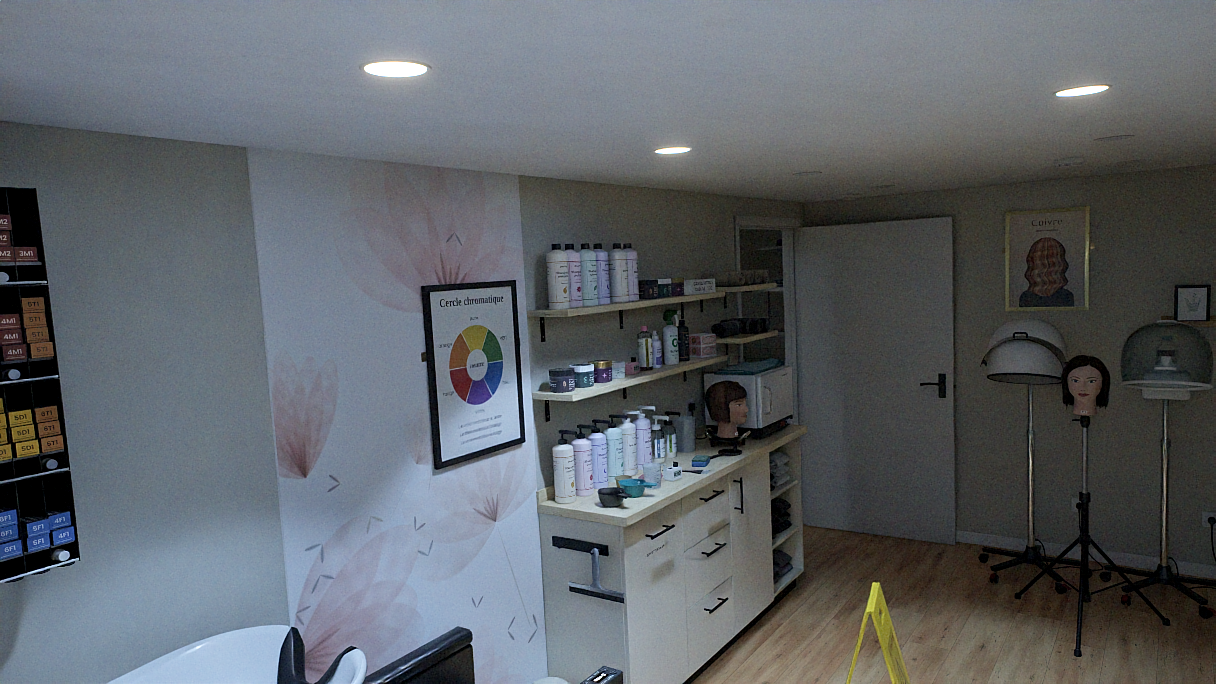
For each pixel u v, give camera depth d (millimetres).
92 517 1918
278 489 2304
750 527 3955
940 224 4978
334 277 2447
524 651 3198
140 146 1992
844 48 1476
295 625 2360
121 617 1975
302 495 2370
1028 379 4529
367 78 1519
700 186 3978
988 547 4860
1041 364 4210
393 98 1697
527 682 3216
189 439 2099
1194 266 4405
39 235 1664
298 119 1871
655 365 3773
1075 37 1498
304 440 2372
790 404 4467
